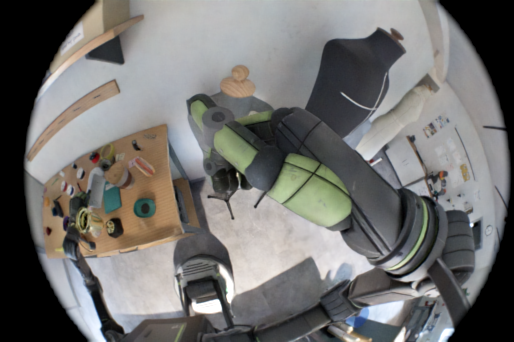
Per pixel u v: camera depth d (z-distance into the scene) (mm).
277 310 1059
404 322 1001
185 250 1100
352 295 159
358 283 166
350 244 68
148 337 122
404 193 64
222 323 865
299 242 1443
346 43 246
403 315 1157
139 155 499
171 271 967
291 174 58
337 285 235
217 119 63
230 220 1351
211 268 914
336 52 260
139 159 470
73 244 113
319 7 303
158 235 411
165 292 846
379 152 2787
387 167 2663
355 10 294
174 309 791
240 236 1312
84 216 191
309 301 1167
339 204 56
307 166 59
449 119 1231
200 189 1386
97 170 376
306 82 758
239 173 133
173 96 507
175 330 197
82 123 256
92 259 589
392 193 56
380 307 1235
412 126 2242
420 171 2023
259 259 1264
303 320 204
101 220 249
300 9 313
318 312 212
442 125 1460
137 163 457
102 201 355
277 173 60
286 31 413
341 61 269
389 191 56
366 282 143
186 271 843
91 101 227
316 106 471
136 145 466
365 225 55
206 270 895
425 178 1887
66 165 275
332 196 56
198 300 763
